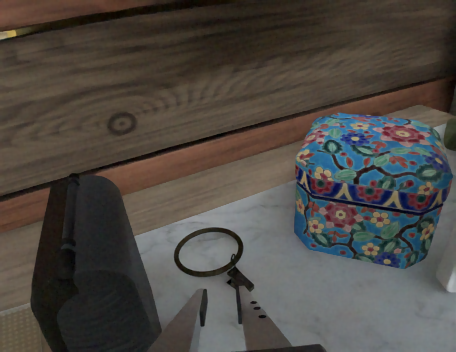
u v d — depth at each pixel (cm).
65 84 28.9
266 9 34.3
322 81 41.8
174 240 28.5
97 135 32.3
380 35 42.8
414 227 20.9
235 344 19.3
